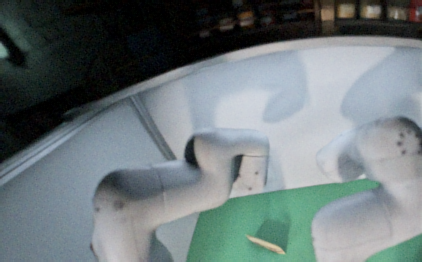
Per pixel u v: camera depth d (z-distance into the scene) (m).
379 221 0.215
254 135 0.298
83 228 0.215
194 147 0.204
